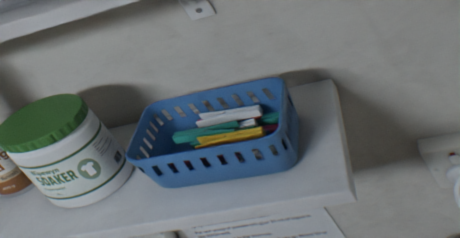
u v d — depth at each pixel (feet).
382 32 2.552
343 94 2.737
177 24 2.706
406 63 2.604
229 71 2.782
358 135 2.833
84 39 2.834
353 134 2.835
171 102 2.681
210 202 2.267
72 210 2.561
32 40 2.889
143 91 2.925
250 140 2.174
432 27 2.502
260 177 2.284
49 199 2.631
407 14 2.492
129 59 2.846
